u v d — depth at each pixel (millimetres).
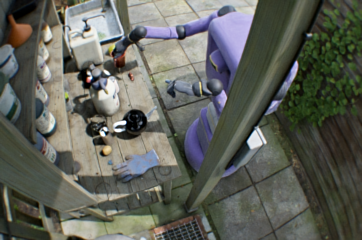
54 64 1026
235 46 954
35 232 1018
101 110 1184
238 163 773
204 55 2681
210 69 1264
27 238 908
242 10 3251
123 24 2303
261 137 679
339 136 1440
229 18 1050
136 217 1773
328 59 1310
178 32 1282
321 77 1446
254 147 665
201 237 1687
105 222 1734
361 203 1199
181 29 1278
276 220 1761
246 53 406
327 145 1610
